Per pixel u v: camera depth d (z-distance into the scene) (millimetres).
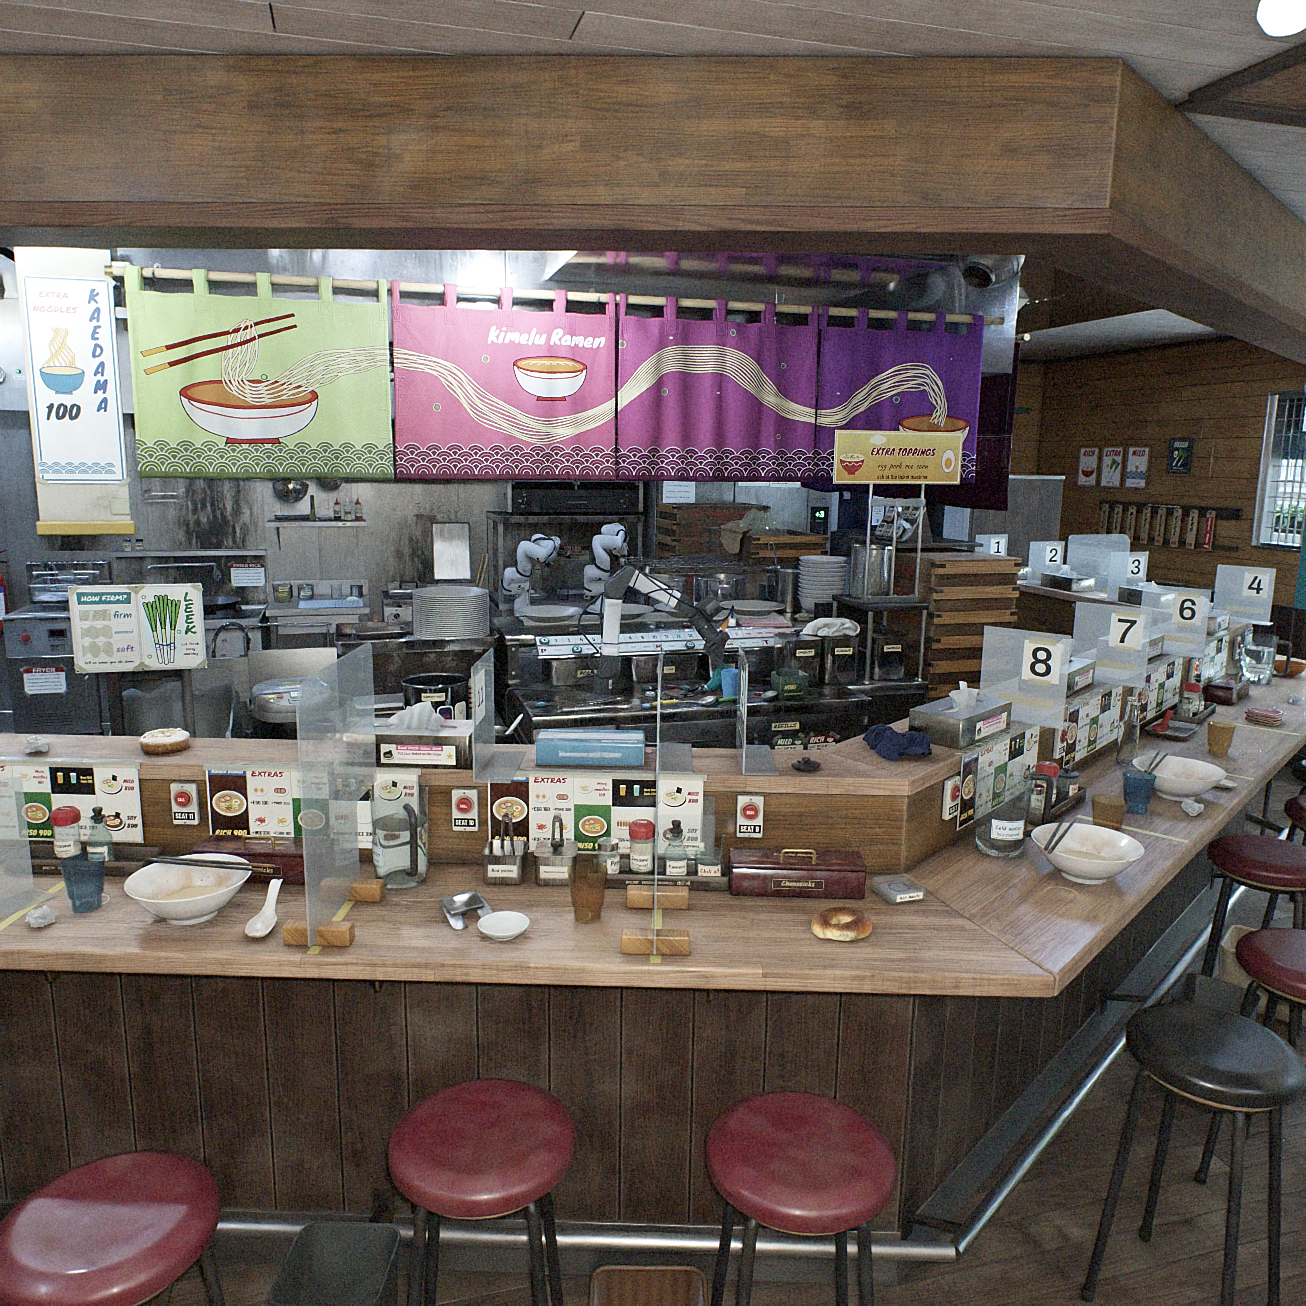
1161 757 2621
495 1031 2056
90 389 3025
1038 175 2012
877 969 1647
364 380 3207
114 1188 1536
